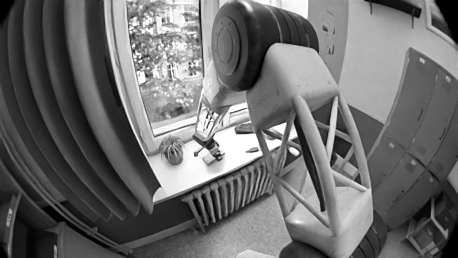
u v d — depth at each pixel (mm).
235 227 1256
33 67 121
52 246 237
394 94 841
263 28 117
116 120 414
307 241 125
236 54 151
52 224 328
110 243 813
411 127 555
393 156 768
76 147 324
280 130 1146
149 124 833
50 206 395
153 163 872
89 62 254
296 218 150
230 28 143
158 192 697
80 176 326
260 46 124
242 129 1148
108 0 348
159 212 922
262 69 138
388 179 826
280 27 124
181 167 849
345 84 1395
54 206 388
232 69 170
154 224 967
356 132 130
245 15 115
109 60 251
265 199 1503
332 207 96
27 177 243
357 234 91
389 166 815
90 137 332
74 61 193
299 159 1825
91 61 265
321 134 1921
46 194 339
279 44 126
